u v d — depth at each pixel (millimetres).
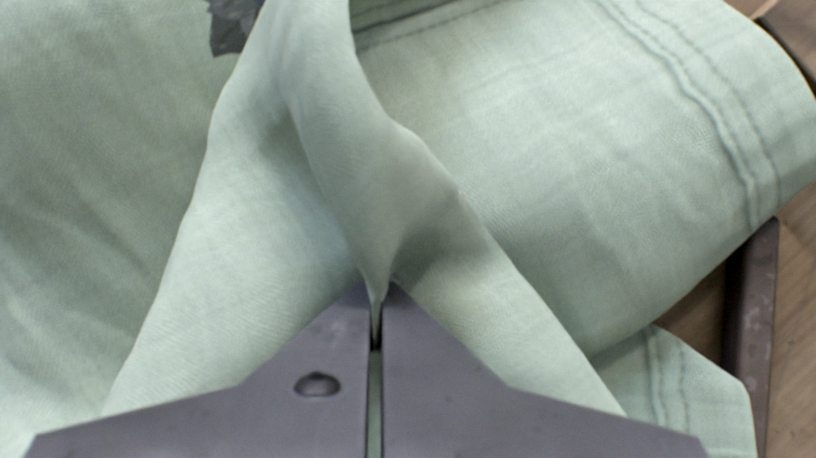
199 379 119
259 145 131
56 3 122
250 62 128
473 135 140
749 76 138
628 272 142
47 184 130
